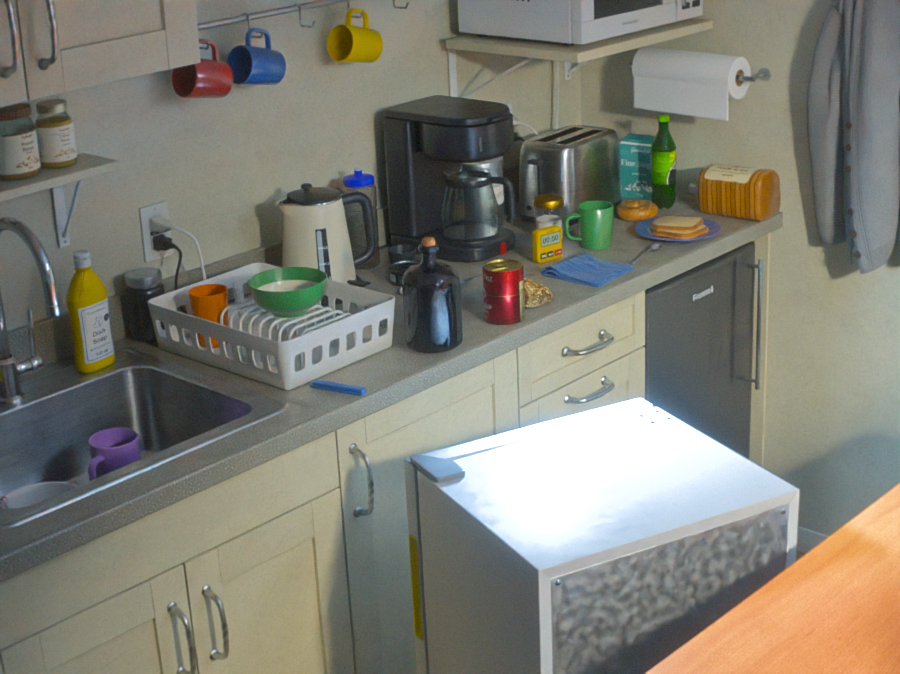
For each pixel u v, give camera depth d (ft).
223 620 8.275
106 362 9.408
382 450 9.222
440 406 9.504
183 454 8.157
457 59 11.857
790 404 12.536
